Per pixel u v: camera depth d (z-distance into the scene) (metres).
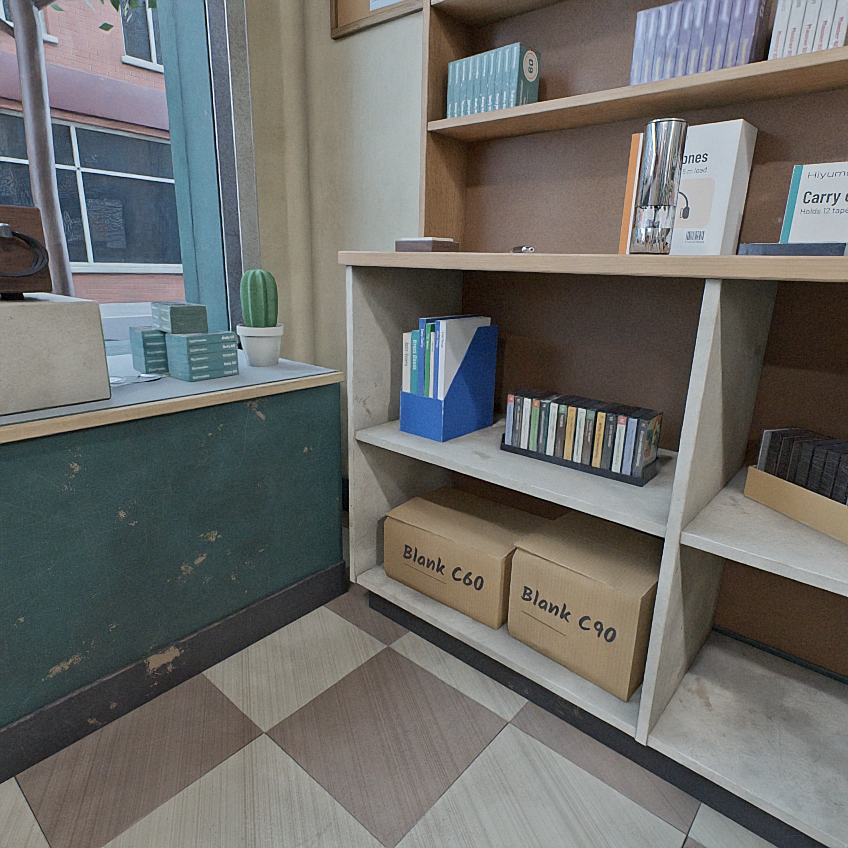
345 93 1.489
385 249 1.502
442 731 0.975
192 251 1.572
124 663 0.981
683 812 0.846
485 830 0.809
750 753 0.833
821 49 0.757
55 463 0.836
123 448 0.906
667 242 0.755
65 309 0.853
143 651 1.003
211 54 1.353
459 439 1.134
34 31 3.975
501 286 1.279
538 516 1.231
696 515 0.815
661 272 0.702
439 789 0.869
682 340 1.048
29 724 0.875
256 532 1.139
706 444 0.777
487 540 1.113
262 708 1.015
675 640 0.873
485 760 0.921
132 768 0.892
